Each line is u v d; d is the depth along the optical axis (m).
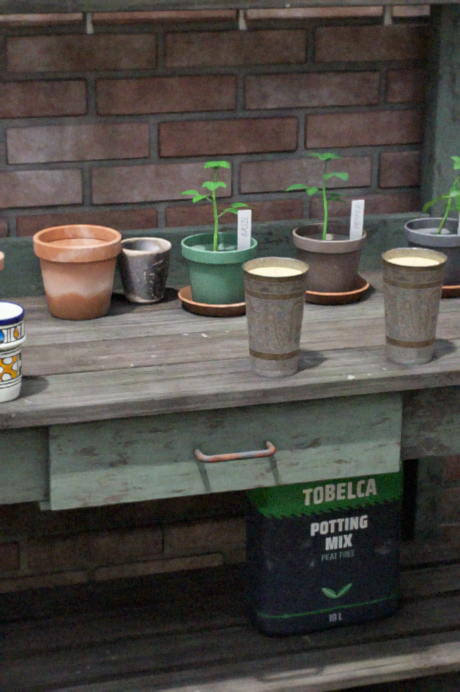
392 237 2.464
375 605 2.369
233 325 2.183
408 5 2.221
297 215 2.479
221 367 2.008
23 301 2.286
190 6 2.126
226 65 2.363
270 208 2.461
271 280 1.914
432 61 2.414
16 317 1.841
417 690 2.741
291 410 1.984
